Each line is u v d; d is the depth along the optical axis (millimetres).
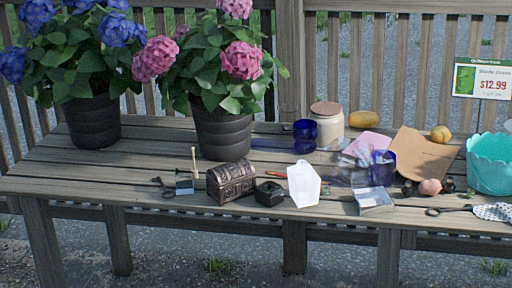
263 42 2528
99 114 2292
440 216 1922
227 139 2197
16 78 2210
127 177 2182
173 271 2937
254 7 2435
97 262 3013
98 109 2283
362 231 2799
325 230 2825
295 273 2891
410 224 1895
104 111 2297
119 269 2905
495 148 2116
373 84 2517
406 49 2430
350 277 2857
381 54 2457
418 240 2756
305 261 2886
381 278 2010
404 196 2015
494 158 2127
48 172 2230
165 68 2025
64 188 2136
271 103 2639
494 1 2257
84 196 2089
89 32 2223
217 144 2209
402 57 2446
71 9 2223
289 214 1962
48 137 2458
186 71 2083
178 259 3010
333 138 2297
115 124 2363
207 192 2063
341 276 2865
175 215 2956
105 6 2403
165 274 2921
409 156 2222
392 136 2363
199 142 2259
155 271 2942
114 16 2104
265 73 2112
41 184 2163
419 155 2228
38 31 2197
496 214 1912
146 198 2066
